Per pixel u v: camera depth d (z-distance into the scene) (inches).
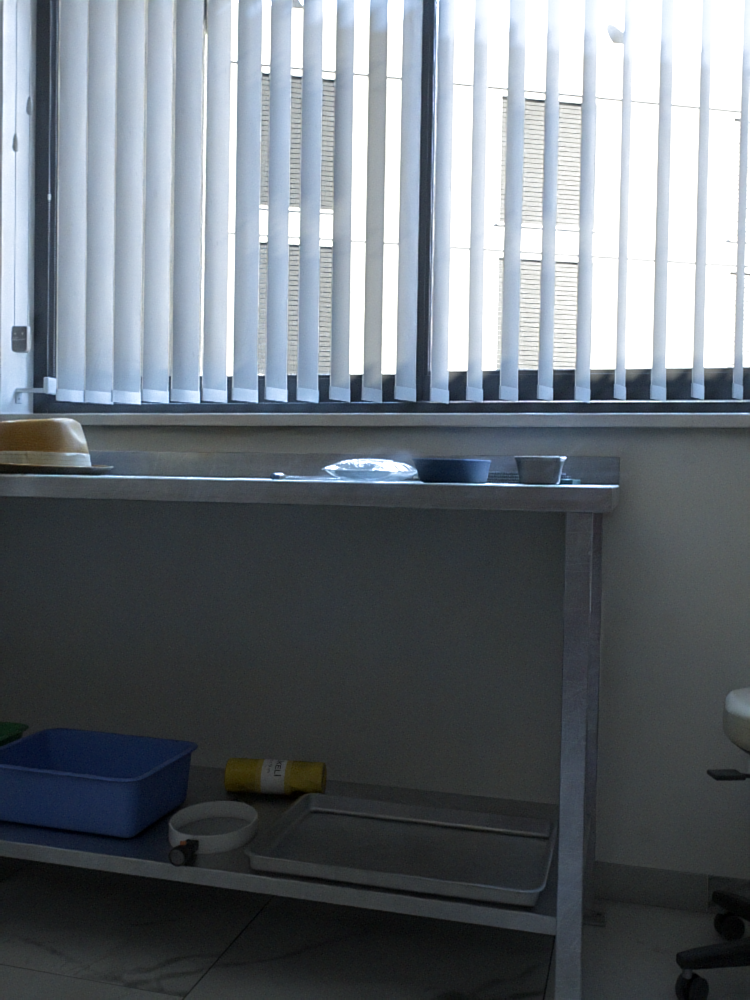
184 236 92.81
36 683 95.46
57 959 69.27
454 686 84.10
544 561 81.78
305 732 87.93
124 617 92.66
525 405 87.20
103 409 98.76
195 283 94.04
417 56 87.48
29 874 83.76
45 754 81.22
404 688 85.32
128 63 94.03
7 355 96.74
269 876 63.85
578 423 79.61
